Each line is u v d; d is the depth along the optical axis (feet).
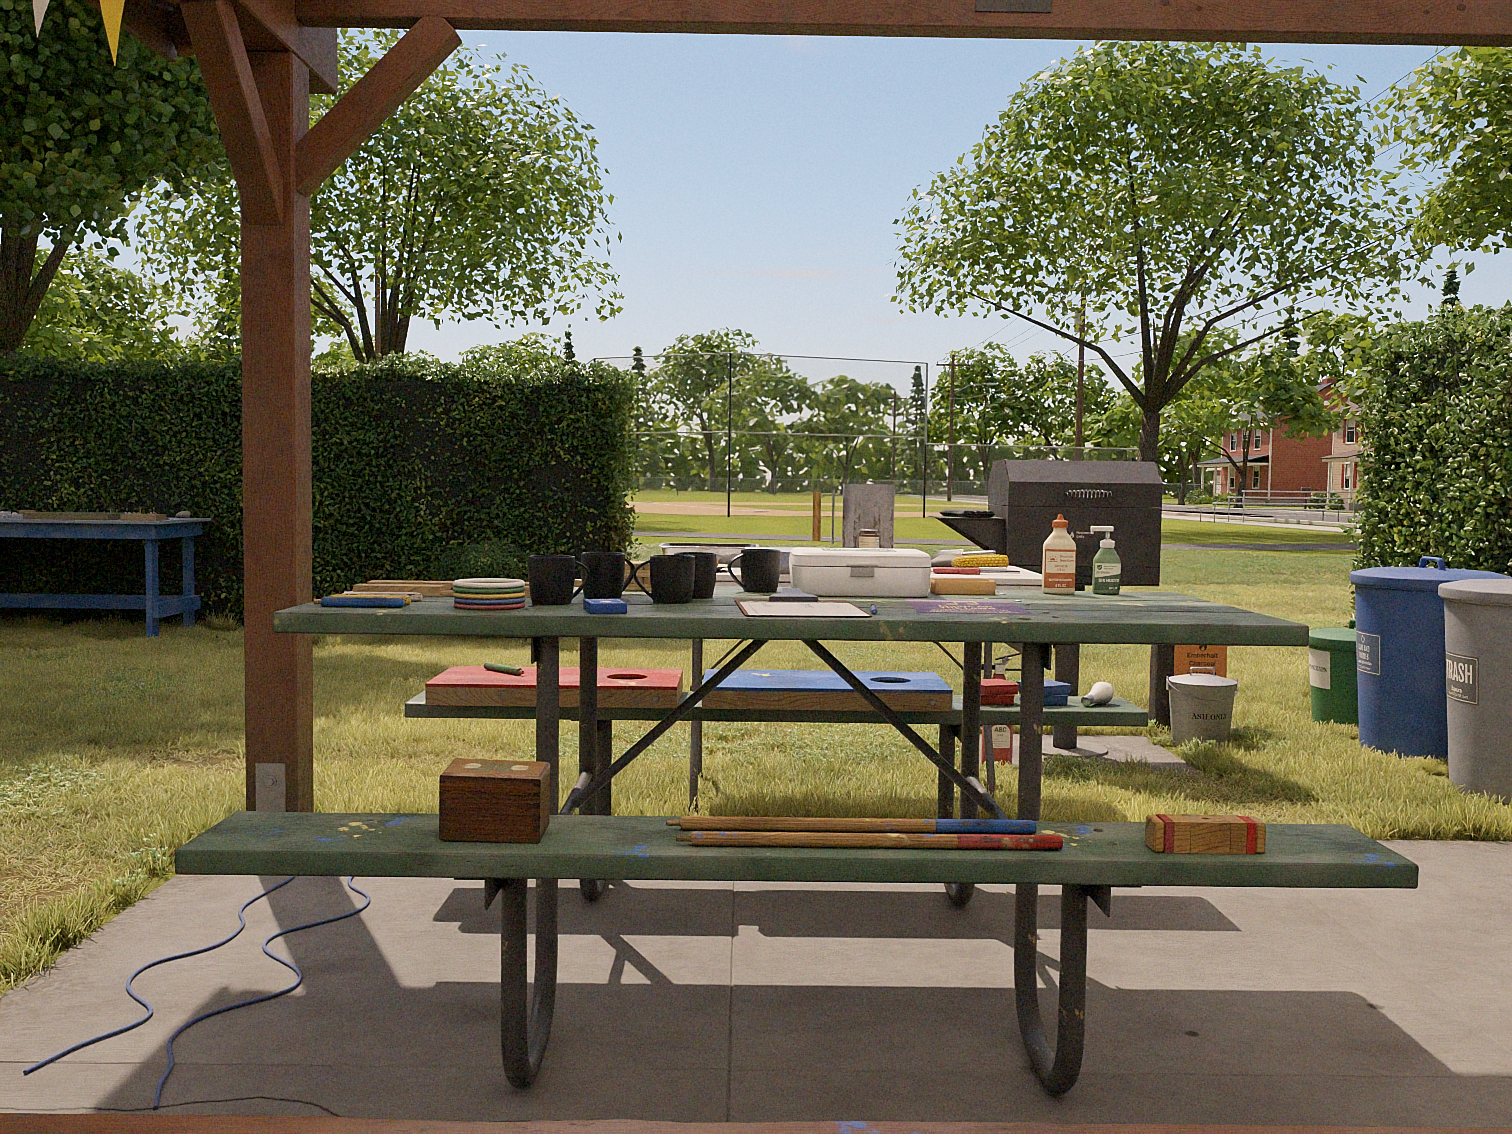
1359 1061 7.553
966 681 9.793
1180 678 16.769
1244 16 11.312
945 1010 8.206
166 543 28.074
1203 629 7.605
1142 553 15.682
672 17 11.281
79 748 15.164
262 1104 6.851
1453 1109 6.979
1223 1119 6.833
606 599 7.977
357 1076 7.188
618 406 27.863
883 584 9.164
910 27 11.334
